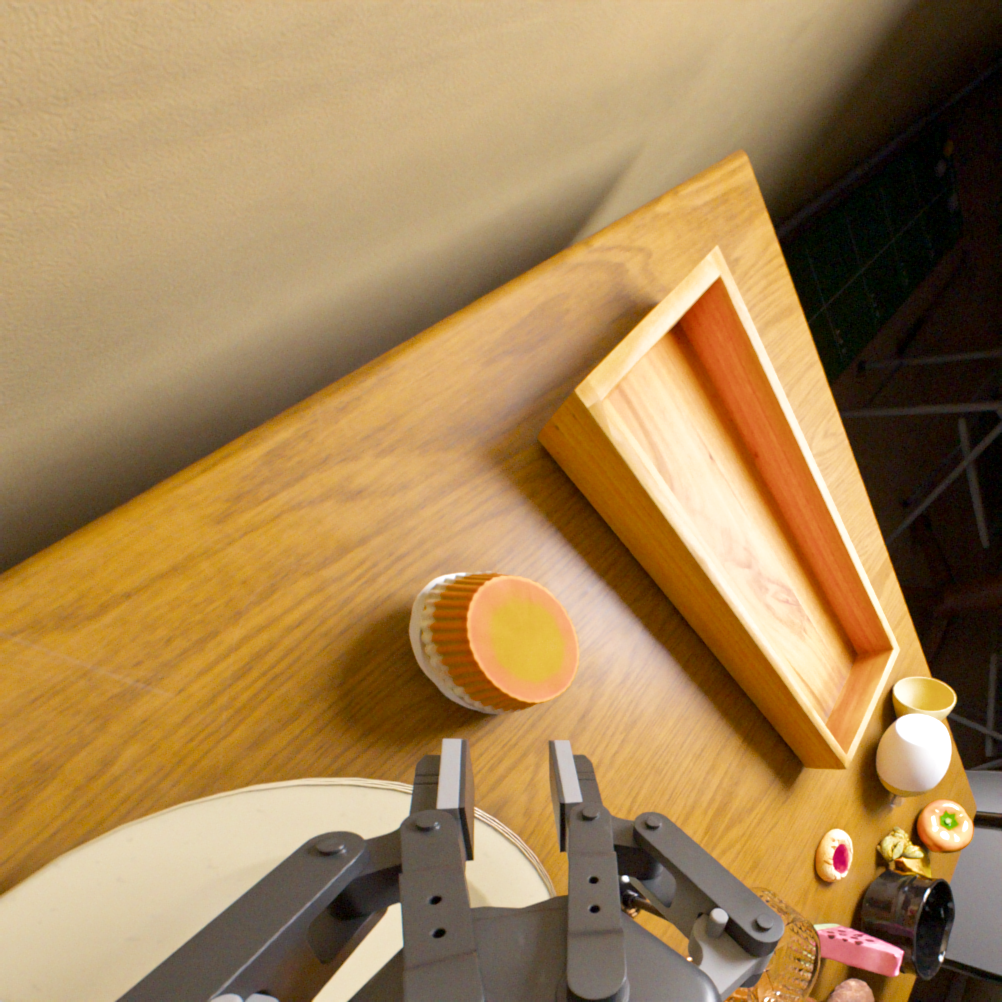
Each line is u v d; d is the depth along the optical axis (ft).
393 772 0.733
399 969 0.306
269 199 0.558
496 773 0.841
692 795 1.175
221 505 0.581
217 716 0.597
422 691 0.749
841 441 1.456
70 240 0.449
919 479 6.618
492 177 0.816
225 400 0.785
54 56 0.349
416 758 0.753
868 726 1.753
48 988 0.476
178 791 0.580
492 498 0.791
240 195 0.530
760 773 1.348
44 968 0.472
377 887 0.376
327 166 0.578
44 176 0.399
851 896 1.796
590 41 0.725
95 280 0.493
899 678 1.887
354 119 0.554
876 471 5.820
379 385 0.674
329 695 0.671
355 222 0.679
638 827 0.462
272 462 0.608
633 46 0.806
